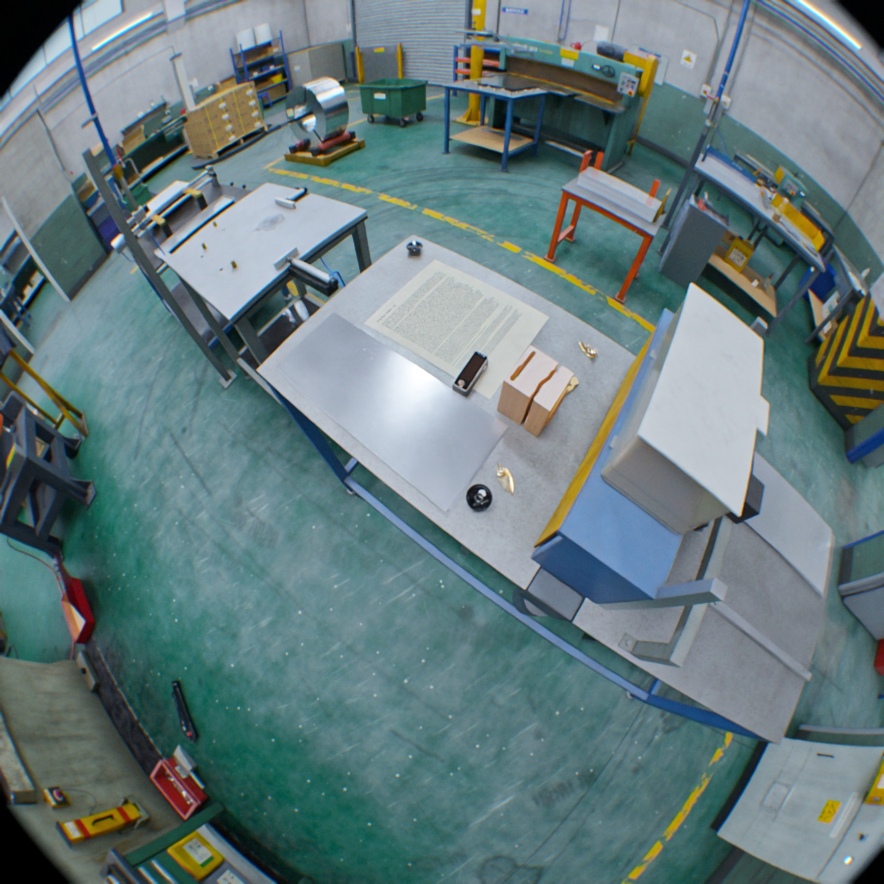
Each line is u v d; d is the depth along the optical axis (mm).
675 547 407
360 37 4031
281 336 1635
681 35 1844
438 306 820
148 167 3521
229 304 830
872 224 1373
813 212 2292
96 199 2378
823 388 1804
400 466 653
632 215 1634
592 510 427
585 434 697
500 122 3222
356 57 4520
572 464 670
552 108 2747
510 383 615
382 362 745
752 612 541
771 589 558
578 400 729
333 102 2357
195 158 3517
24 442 862
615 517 423
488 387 730
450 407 706
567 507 489
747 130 2412
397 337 777
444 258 900
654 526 419
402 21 3494
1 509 679
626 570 396
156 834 485
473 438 680
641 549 407
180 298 1800
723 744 1023
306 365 739
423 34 3670
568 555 460
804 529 605
